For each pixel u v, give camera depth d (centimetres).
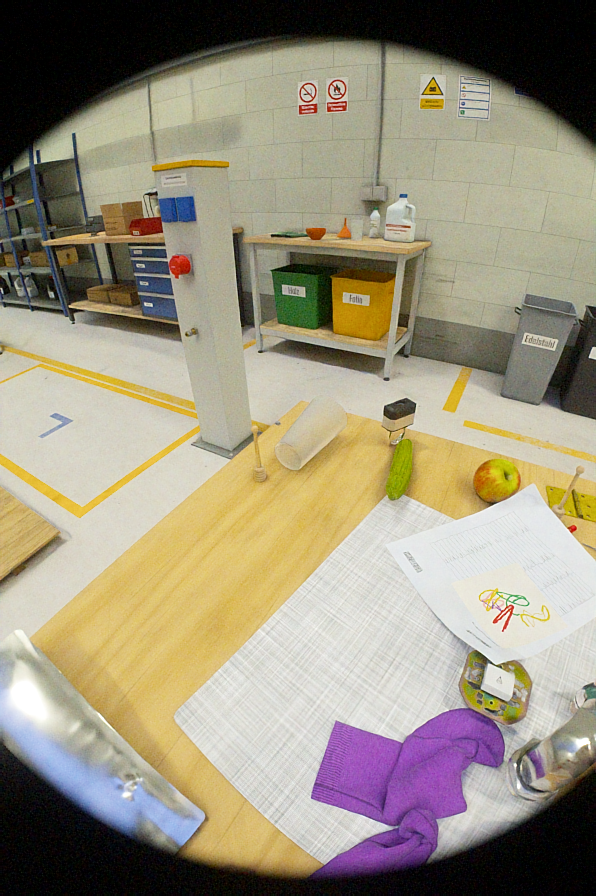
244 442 194.5
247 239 246.9
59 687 31.9
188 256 134.8
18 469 176.0
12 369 282.2
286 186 270.2
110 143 315.8
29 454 186.5
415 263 258.8
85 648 39.7
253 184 280.8
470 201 220.6
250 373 267.4
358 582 47.8
